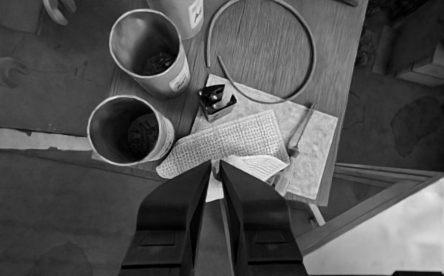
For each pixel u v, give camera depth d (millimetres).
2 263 1039
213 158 337
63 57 1099
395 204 345
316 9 370
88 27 1115
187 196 76
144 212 67
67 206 1071
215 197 336
